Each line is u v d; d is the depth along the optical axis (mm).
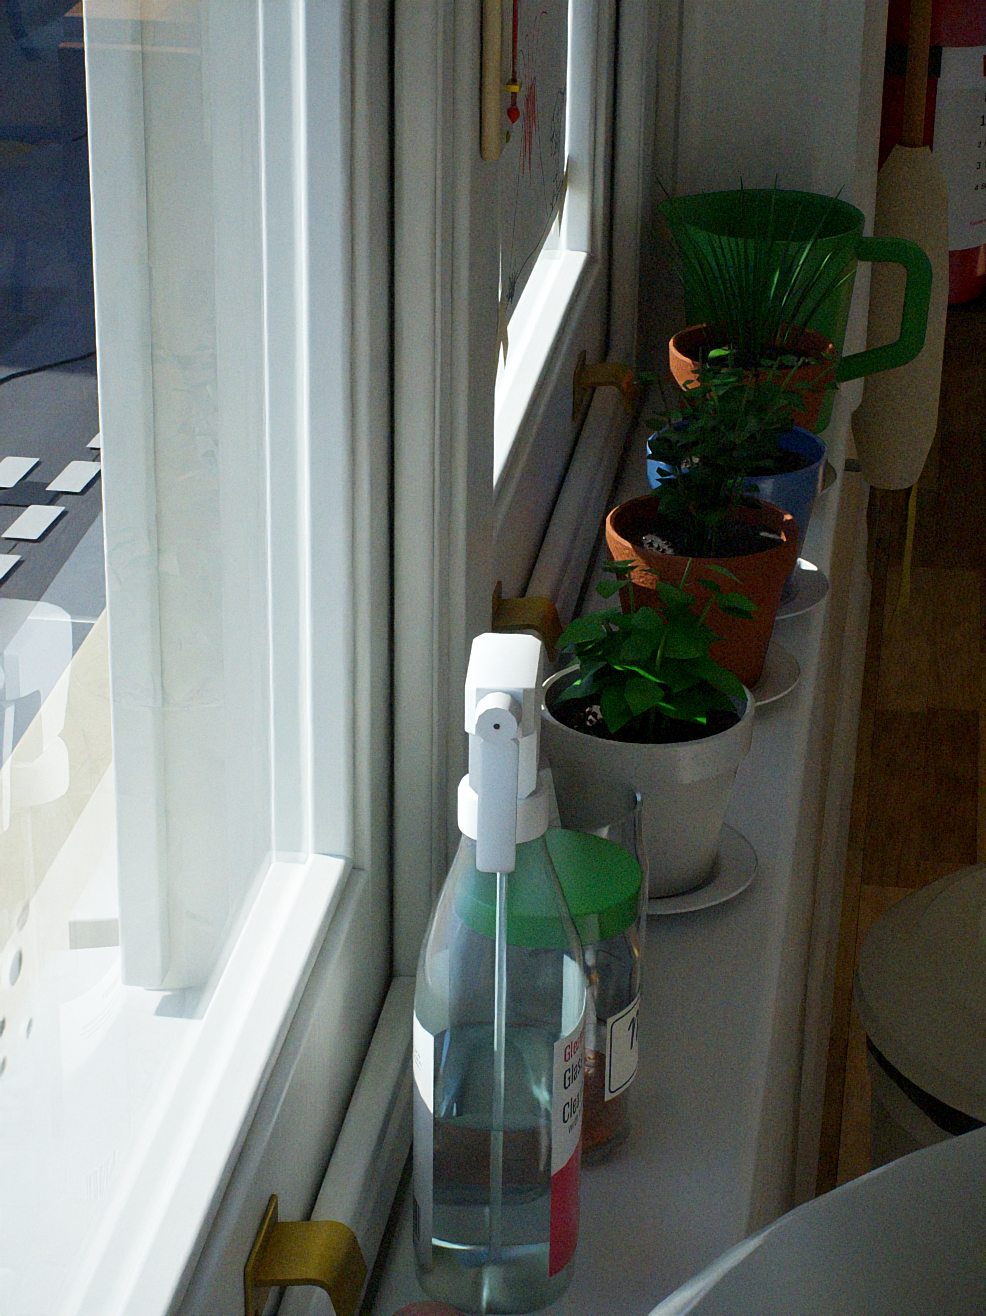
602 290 2144
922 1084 2288
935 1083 2278
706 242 2115
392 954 1425
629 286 2166
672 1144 1383
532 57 1882
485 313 1369
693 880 1573
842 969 3507
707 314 2032
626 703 1533
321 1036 1255
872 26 2198
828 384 1877
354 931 1316
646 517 1814
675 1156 1374
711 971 1519
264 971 1248
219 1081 1174
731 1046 1457
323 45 1198
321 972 1265
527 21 1846
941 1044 2284
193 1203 1102
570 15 2052
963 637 4327
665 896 1570
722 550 1769
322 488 1270
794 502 1854
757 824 1657
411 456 1309
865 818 3837
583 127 2079
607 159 2115
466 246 1306
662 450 1739
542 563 1834
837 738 3573
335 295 1237
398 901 1394
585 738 1524
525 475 1789
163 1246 1079
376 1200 1287
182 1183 1113
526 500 1802
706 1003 1491
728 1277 394
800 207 2078
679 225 2136
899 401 2557
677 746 1517
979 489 4829
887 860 3740
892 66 2620
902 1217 404
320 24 1195
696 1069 1439
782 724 1767
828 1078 3302
